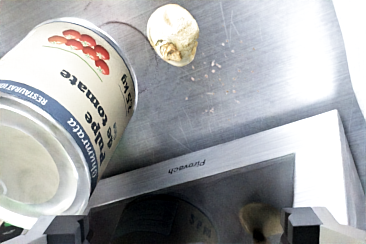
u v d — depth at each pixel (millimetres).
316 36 468
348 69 481
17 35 533
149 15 489
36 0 503
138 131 578
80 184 430
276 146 487
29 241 123
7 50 547
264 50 487
